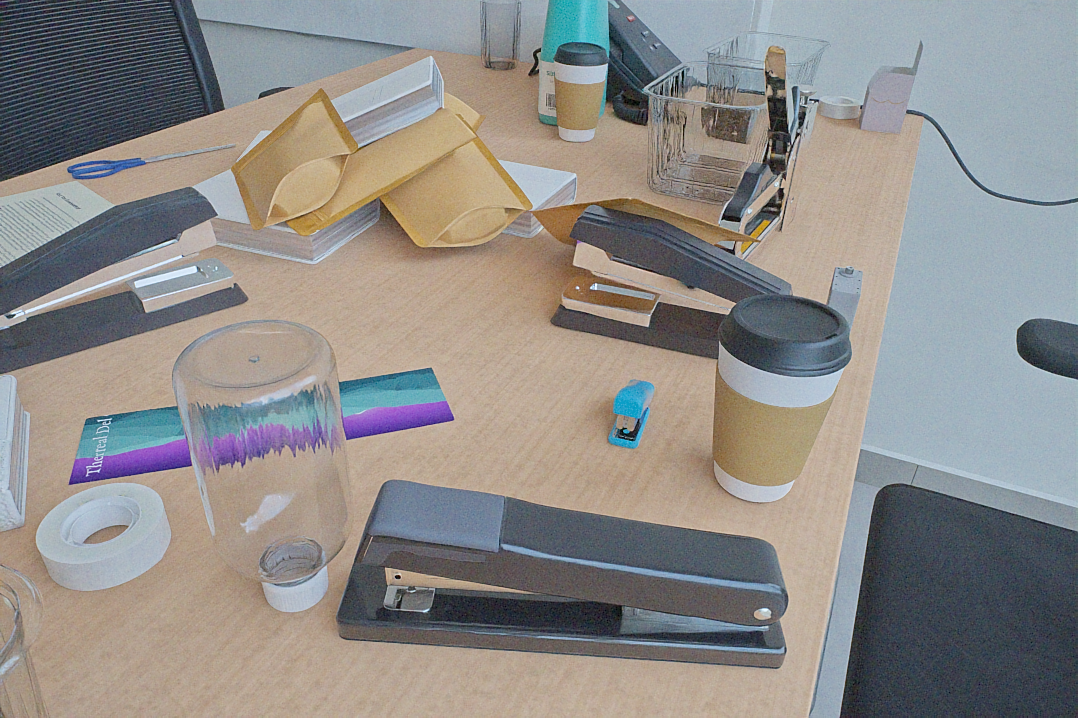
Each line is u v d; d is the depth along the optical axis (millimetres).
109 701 331
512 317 615
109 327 561
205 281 596
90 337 555
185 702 332
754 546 353
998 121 1218
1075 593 744
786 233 771
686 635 353
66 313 570
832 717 1166
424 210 689
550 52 1003
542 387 536
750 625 347
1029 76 1175
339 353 564
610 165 924
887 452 1559
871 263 719
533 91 1199
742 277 546
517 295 646
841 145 1017
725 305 562
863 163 959
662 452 481
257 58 1648
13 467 429
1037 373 1372
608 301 595
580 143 991
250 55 1652
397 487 348
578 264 586
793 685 348
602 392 533
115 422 488
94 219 552
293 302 624
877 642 704
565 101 962
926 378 1459
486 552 332
